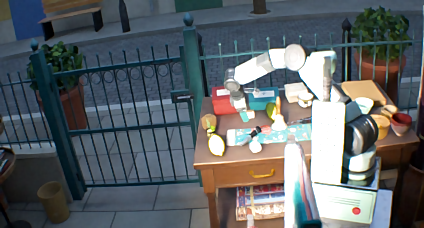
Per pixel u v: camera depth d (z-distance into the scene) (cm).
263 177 187.3
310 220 72.8
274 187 243.0
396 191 187.7
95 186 293.7
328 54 118.3
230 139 196.3
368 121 127.2
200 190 292.8
